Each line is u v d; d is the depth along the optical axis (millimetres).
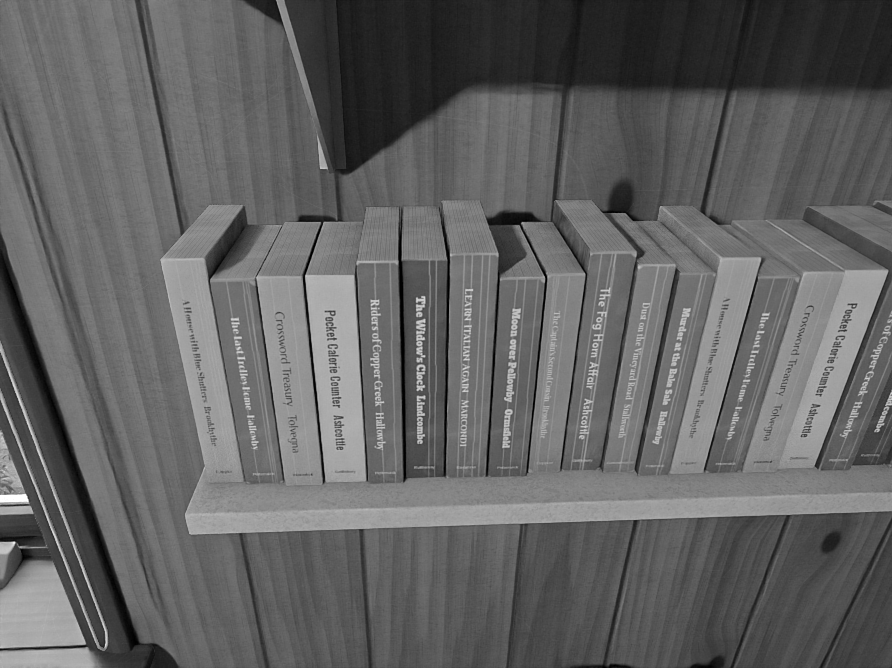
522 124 529
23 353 588
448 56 500
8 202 534
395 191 549
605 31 498
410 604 807
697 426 444
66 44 480
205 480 450
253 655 836
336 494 440
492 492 444
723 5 494
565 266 397
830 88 530
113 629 774
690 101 528
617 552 784
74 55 484
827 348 421
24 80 490
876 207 482
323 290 378
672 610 844
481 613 824
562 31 496
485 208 562
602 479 458
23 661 784
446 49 497
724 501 445
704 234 419
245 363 399
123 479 682
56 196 534
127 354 610
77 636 815
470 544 762
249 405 415
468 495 441
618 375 425
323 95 462
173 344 608
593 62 509
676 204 571
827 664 925
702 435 448
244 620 802
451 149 535
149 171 528
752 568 814
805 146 552
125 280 573
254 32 484
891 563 826
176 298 378
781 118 539
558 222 462
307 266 391
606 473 464
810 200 577
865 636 898
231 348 394
